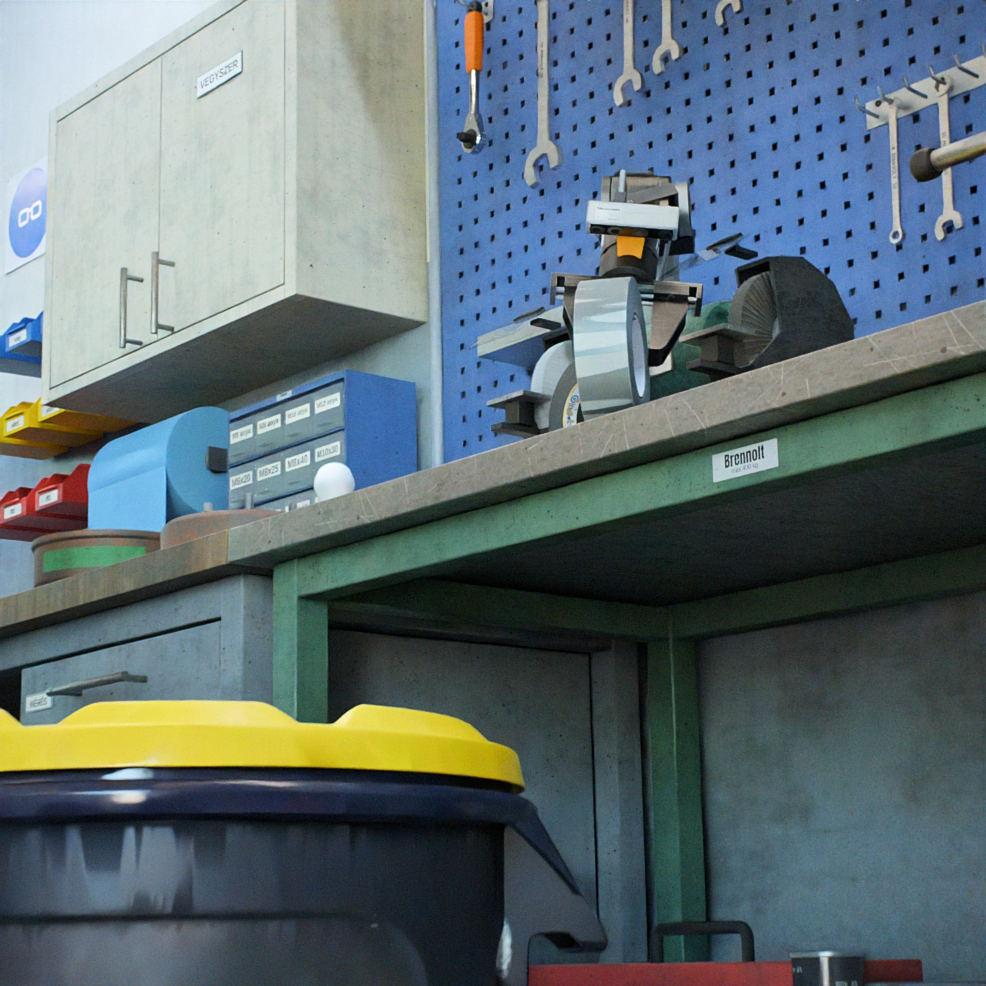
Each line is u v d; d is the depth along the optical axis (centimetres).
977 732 236.3
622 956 263.9
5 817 121.4
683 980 210.9
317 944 123.9
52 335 370.7
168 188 344.8
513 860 139.3
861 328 254.4
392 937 127.1
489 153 316.3
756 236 273.2
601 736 271.8
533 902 138.8
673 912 257.9
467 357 314.4
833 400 167.8
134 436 354.6
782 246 266.4
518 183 310.0
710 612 259.5
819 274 219.2
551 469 191.2
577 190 299.2
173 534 259.2
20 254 441.2
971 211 243.4
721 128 277.7
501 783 139.1
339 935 124.8
